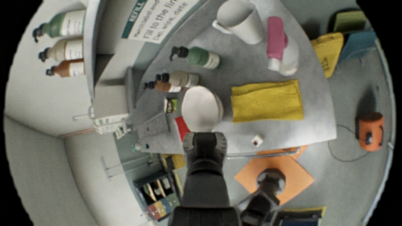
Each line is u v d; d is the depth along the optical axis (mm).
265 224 986
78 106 724
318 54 384
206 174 115
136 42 433
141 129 1256
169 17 351
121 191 2173
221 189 93
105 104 558
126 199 2185
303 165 892
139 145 1370
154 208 2152
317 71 221
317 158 775
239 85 425
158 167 3036
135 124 1423
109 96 581
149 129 1076
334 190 560
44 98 308
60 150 1170
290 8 299
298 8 278
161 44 517
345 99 503
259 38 309
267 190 377
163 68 742
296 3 248
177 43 526
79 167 1611
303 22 381
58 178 774
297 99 280
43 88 246
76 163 1579
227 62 438
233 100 438
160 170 2969
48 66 187
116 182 2162
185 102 527
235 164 1514
